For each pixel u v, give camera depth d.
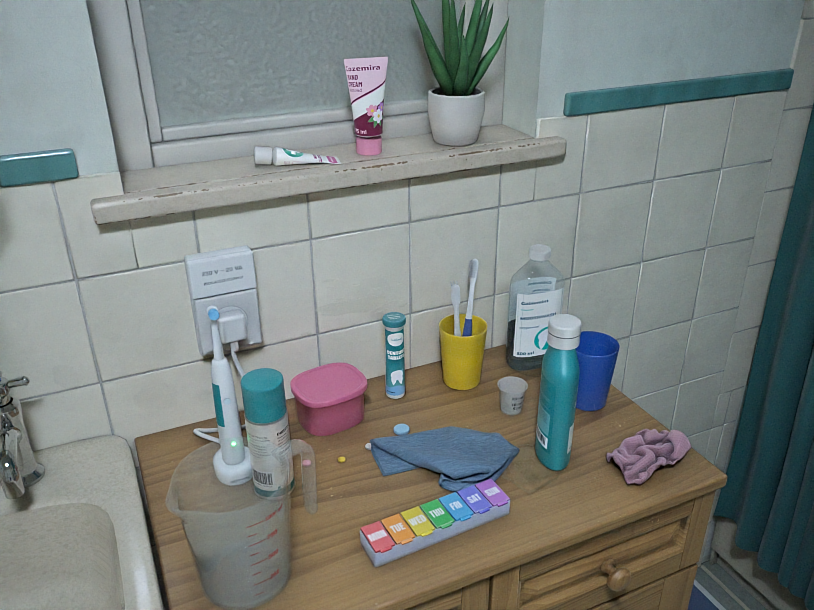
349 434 1.050
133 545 0.838
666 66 1.178
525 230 1.188
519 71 1.134
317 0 1.032
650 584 1.027
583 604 0.973
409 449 0.993
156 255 0.952
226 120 1.044
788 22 1.247
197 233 0.963
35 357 0.941
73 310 0.937
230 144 1.034
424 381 1.170
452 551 0.854
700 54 1.197
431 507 0.882
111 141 0.879
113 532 0.875
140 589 0.783
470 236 1.148
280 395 0.876
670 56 1.173
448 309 1.190
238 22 1.000
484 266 1.184
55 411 0.983
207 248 0.976
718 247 1.401
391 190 1.055
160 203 0.904
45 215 0.875
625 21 1.110
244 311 1.004
